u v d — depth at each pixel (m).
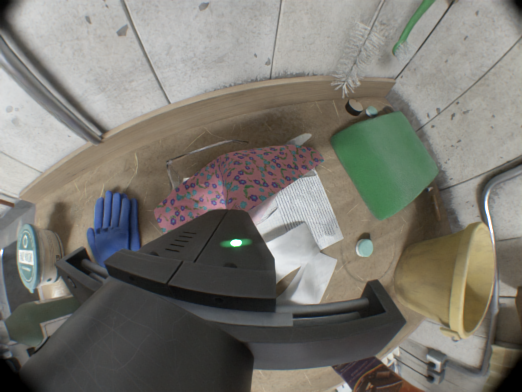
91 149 0.222
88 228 0.212
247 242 0.080
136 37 0.125
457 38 0.123
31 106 0.085
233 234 0.087
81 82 0.127
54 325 0.070
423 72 0.262
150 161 0.286
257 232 0.090
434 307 0.128
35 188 0.182
